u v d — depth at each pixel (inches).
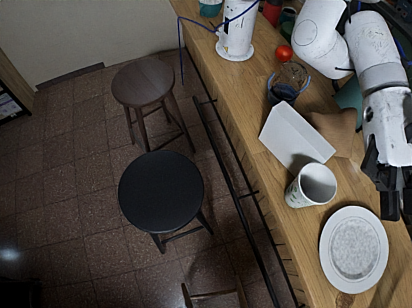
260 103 22.69
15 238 51.41
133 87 39.54
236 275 49.71
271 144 19.36
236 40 23.45
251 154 20.05
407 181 9.47
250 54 25.74
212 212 58.09
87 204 57.85
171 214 29.36
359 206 17.75
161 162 32.78
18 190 58.39
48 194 58.49
